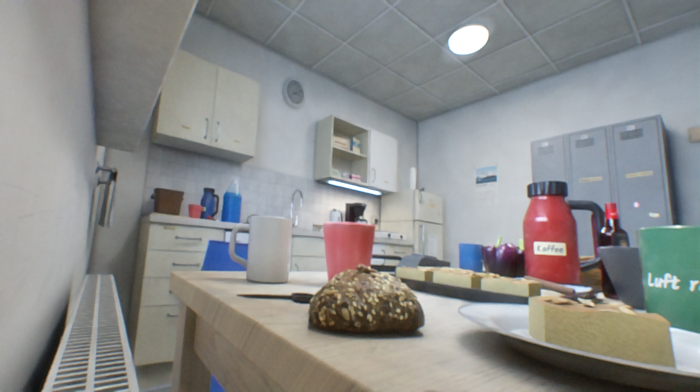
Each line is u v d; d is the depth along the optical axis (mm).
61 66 314
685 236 301
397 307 259
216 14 2812
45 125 281
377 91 3975
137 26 473
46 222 352
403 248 3444
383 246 3243
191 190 2636
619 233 668
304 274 731
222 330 333
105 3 429
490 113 3871
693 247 296
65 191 472
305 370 200
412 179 3837
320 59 3379
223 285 468
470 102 4088
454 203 4130
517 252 922
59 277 550
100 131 989
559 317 221
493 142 3798
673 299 304
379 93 4022
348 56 3291
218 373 436
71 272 792
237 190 2440
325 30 2907
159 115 2246
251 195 2974
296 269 2560
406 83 3737
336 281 296
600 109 2989
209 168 2746
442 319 336
